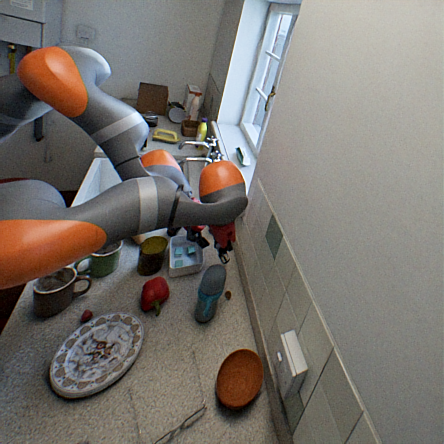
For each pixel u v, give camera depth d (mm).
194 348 731
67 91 660
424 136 416
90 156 2136
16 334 640
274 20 1677
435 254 375
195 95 2014
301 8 879
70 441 524
